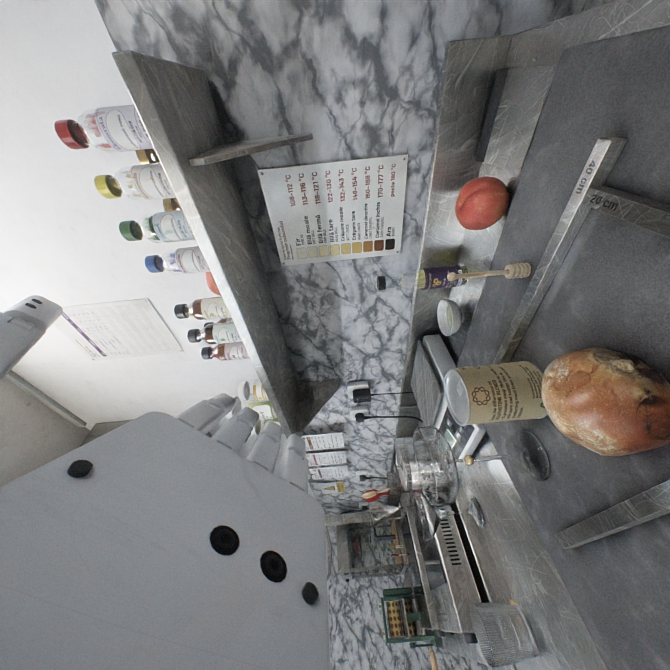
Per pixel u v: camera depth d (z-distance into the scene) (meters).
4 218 0.554
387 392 1.059
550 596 0.432
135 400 0.997
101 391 0.950
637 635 0.262
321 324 0.800
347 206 0.568
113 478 0.067
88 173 0.511
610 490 0.275
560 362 0.266
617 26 0.258
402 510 1.822
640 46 0.212
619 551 0.272
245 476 0.096
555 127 0.297
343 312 0.774
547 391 0.266
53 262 0.624
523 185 0.354
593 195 0.247
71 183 0.520
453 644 0.977
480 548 0.673
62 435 1.005
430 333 0.796
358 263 0.671
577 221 0.273
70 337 0.773
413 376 0.873
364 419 1.092
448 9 0.399
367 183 0.540
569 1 0.401
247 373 0.933
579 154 0.272
